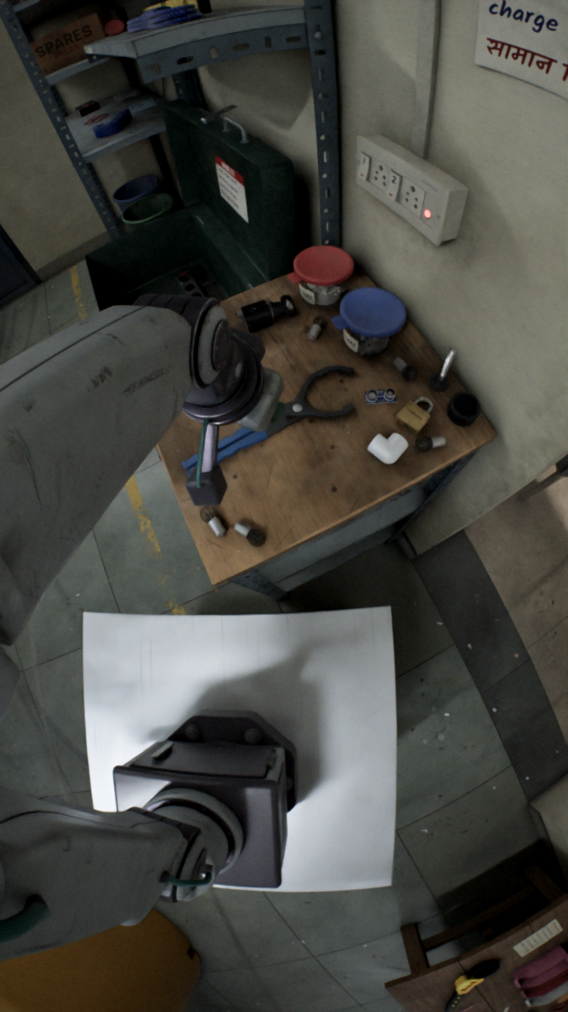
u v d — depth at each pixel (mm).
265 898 903
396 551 1315
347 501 523
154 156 1739
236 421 289
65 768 1161
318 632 598
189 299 179
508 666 1115
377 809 478
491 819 911
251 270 973
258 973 716
